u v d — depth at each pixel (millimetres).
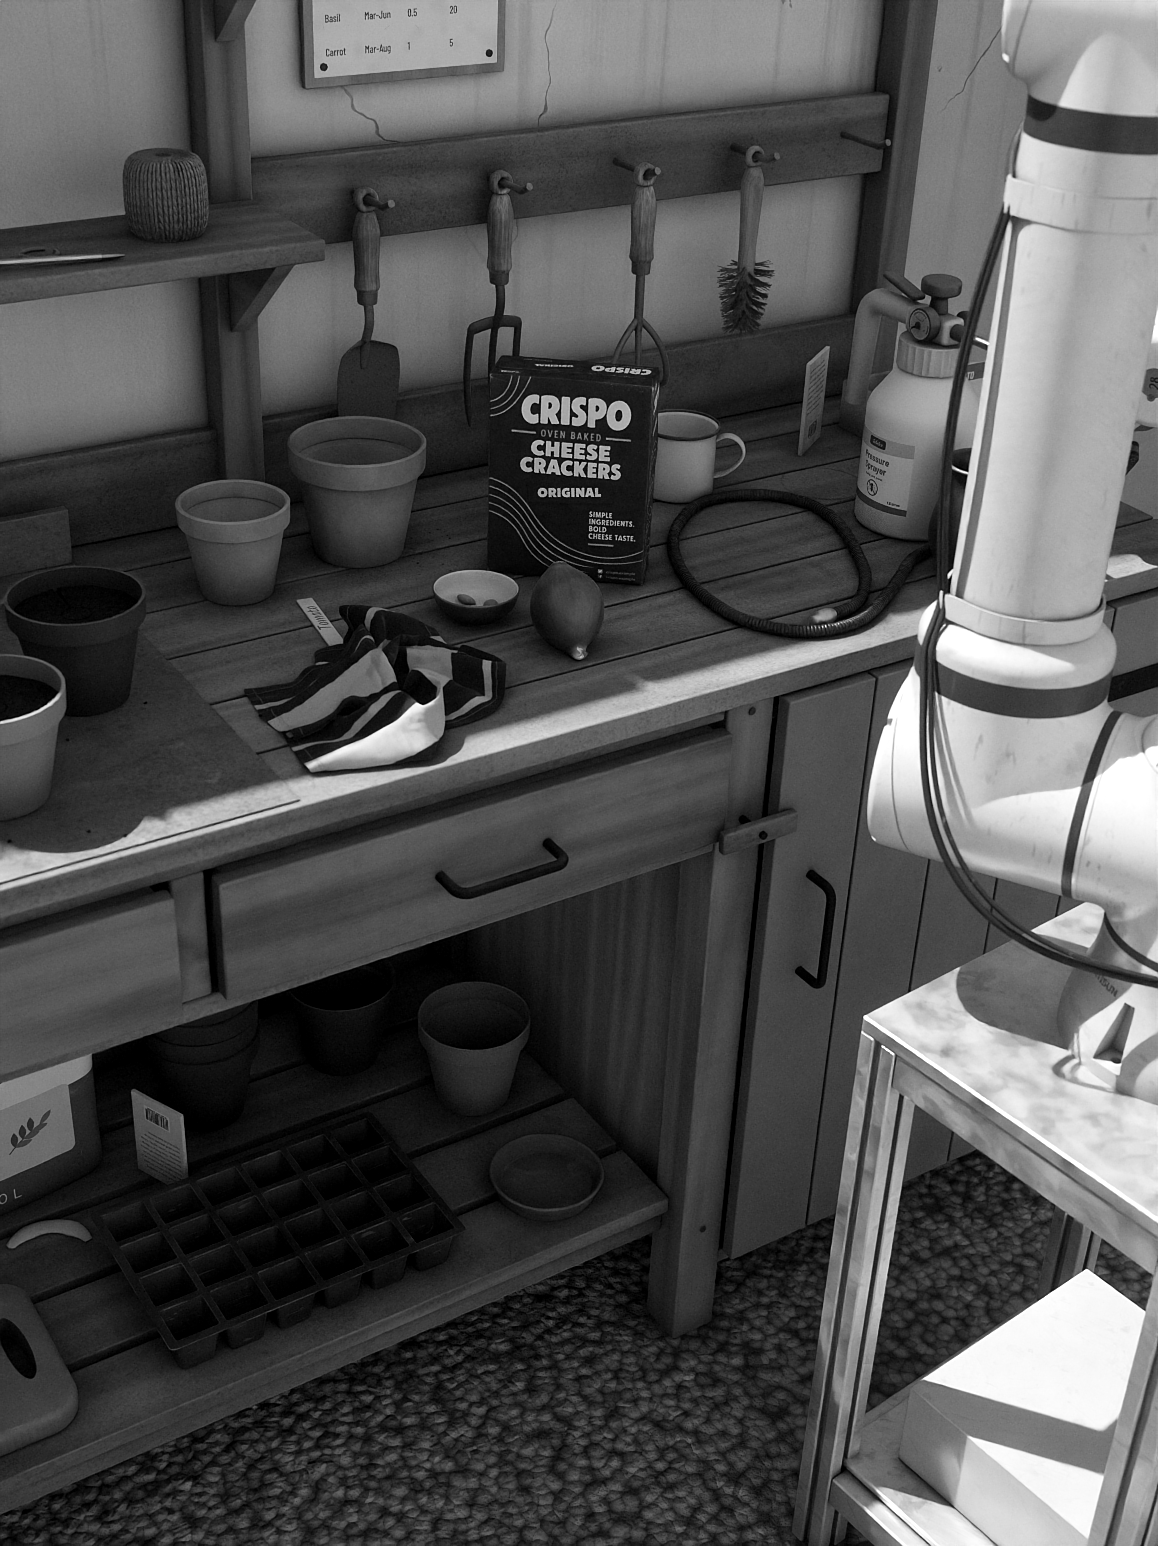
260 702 1778
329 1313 2039
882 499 2129
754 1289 2365
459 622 1925
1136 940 1596
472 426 2246
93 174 1914
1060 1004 1703
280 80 1973
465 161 2083
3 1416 1874
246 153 1933
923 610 1997
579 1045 2351
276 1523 2054
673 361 2360
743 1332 2306
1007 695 1542
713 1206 2216
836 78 2342
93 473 2020
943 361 2061
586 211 2237
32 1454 1872
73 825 1590
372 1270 2045
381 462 2073
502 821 1751
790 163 2314
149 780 1654
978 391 2321
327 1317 2034
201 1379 1957
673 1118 2158
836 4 2294
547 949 2360
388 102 2047
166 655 1851
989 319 2659
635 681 1843
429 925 1760
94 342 1992
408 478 1983
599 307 2306
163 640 1877
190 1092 2222
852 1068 2206
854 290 2492
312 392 2152
